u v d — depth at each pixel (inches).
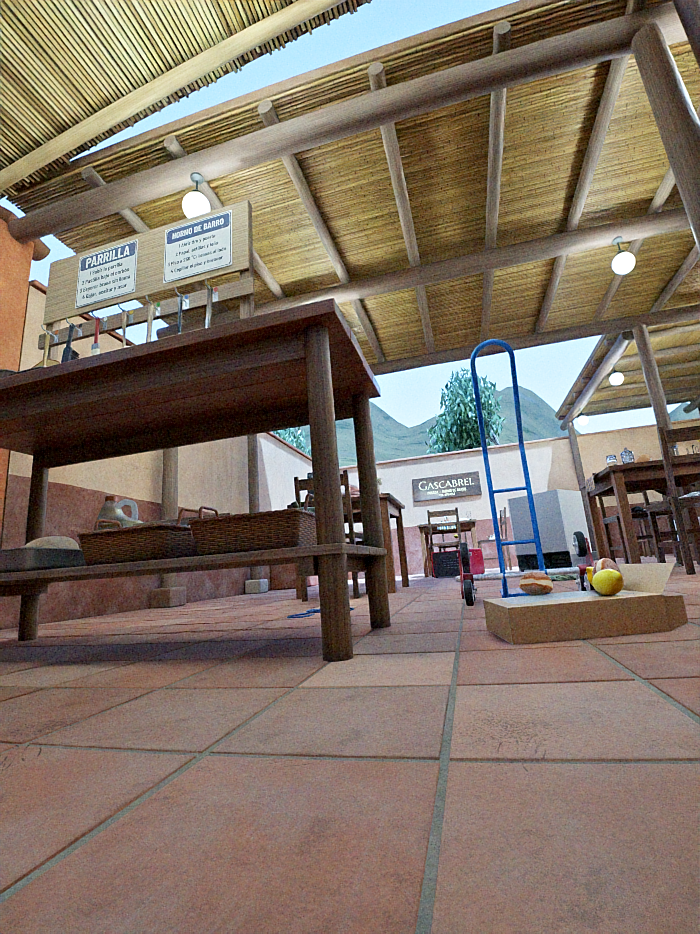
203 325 160.02
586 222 134.73
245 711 25.48
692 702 20.59
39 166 99.96
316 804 14.58
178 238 80.25
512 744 17.99
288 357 46.05
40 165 99.74
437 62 87.40
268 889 10.61
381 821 13.27
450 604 79.69
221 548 45.83
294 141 92.28
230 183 111.94
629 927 8.56
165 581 142.88
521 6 80.09
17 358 108.34
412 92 85.09
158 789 16.58
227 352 48.21
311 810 14.22
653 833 11.43
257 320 45.32
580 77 92.00
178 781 17.01
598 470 307.79
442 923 9.16
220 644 52.65
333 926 9.29
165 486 150.01
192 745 20.65
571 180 118.75
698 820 11.75
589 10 79.56
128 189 100.97
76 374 51.33
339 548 39.51
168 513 147.78
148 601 142.43
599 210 130.29
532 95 95.19
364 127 90.40
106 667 42.55
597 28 76.88
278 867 11.44
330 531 40.21
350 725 21.91
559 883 10.00
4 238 108.33
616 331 185.41
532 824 12.42
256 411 67.81
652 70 73.10
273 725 22.79
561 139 106.15
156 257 80.96
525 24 81.39
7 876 11.53
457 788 14.84
